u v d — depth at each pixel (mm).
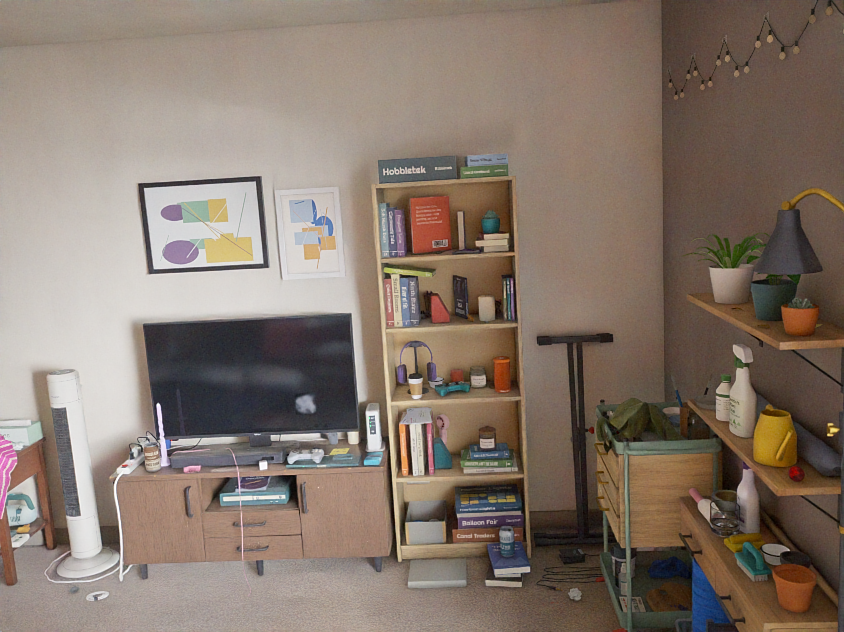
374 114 3579
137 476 3439
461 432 3786
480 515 3574
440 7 3324
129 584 3554
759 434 1981
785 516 2311
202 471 3445
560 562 3508
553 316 3690
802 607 1922
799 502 2204
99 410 3897
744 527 2348
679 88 3207
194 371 3613
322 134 3608
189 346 3594
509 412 3756
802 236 1644
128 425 3902
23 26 3228
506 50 3500
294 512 3432
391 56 3532
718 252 2278
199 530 3472
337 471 3383
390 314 3470
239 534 3464
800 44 2050
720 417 2335
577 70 3497
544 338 3599
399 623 3102
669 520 2737
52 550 3954
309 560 3672
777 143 2230
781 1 2158
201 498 3465
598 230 3611
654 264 3623
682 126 3189
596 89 3506
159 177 3684
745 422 2173
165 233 3703
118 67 3609
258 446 3688
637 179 3562
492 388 3592
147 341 3601
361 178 3631
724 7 2621
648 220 3591
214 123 3627
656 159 3543
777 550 2202
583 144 3550
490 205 3595
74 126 3666
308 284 3730
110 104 3639
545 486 3834
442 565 3484
